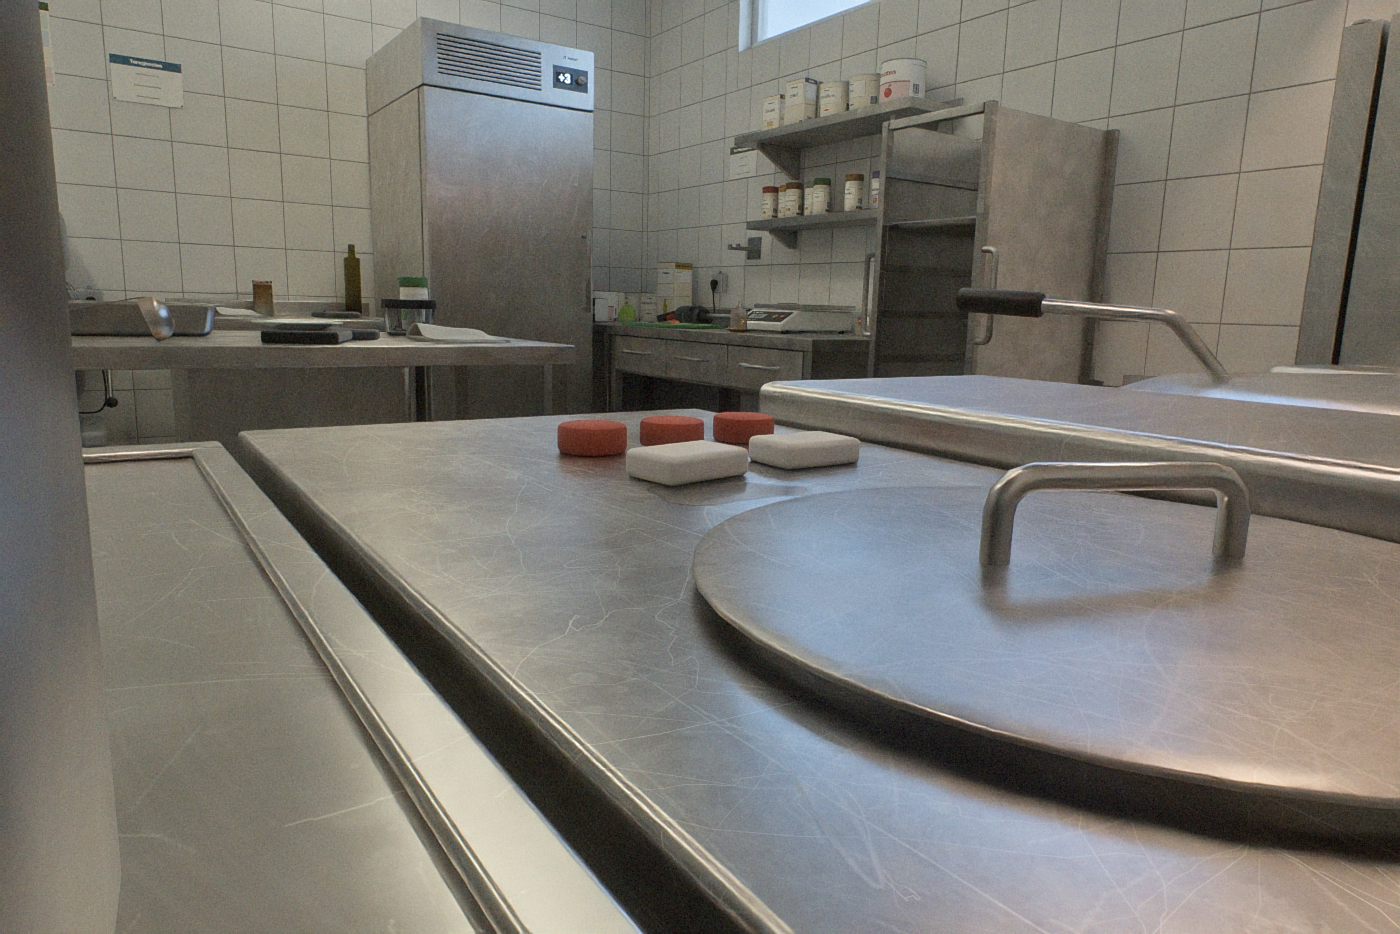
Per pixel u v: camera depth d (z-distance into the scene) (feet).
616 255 15.784
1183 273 8.290
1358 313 4.663
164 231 11.930
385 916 0.506
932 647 0.740
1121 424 1.769
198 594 1.034
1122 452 1.660
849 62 11.612
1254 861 0.516
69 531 0.332
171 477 1.673
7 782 0.269
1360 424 1.889
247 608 0.992
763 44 13.010
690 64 14.566
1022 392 2.432
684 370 11.246
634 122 15.576
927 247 9.013
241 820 0.594
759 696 0.714
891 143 8.512
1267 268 7.702
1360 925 0.464
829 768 0.605
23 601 0.284
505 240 11.853
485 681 0.762
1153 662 0.710
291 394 10.911
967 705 0.644
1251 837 0.540
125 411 12.001
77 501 0.359
